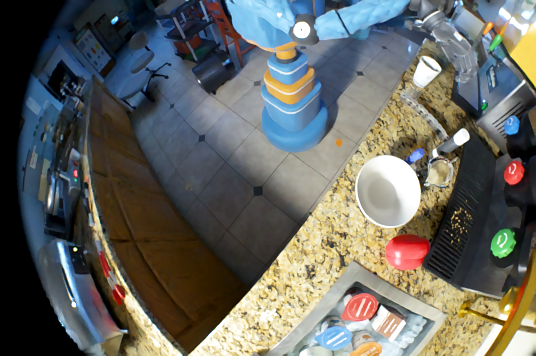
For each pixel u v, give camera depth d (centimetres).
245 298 29.5
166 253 62.3
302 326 27.2
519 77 19.2
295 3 46.7
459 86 44.4
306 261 32.7
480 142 40.1
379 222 30.5
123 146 94.2
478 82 46.9
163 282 44.7
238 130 147.5
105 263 25.2
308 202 126.7
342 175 38.9
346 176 38.8
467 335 18.2
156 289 38.1
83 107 55.9
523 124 18.8
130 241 46.2
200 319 42.8
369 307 27.0
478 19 100.6
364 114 152.6
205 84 139.6
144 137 148.7
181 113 157.1
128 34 290.0
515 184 18.5
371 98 159.4
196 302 50.3
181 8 99.5
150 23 325.6
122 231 43.9
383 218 32.5
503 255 13.3
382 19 29.6
